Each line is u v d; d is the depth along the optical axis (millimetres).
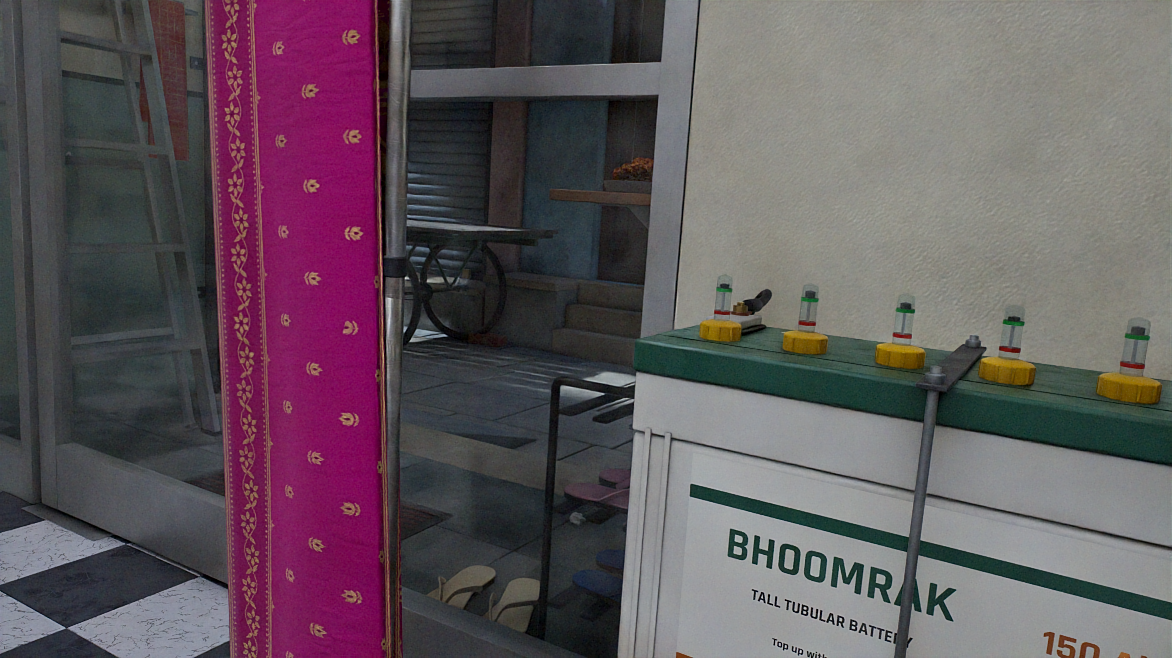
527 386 4276
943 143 875
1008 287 857
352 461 1004
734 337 764
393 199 948
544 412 3774
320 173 987
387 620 1016
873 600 664
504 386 4243
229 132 1077
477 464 2453
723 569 729
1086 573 585
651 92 1048
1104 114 801
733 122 991
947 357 725
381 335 974
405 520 1990
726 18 983
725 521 724
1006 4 834
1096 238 814
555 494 2243
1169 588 561
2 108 2202
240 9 1046
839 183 934
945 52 866
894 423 642
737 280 1007
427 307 5575
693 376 723
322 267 998
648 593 772
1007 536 609
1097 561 581
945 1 862
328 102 972
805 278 964
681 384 733
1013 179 845
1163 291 791
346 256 980
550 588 1700
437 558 1806
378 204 957
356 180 963
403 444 2602
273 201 1048
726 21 983
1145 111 784
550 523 1409
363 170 958
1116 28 790
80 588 1587
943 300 890
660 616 767
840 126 928
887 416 645
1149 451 557
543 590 1426
